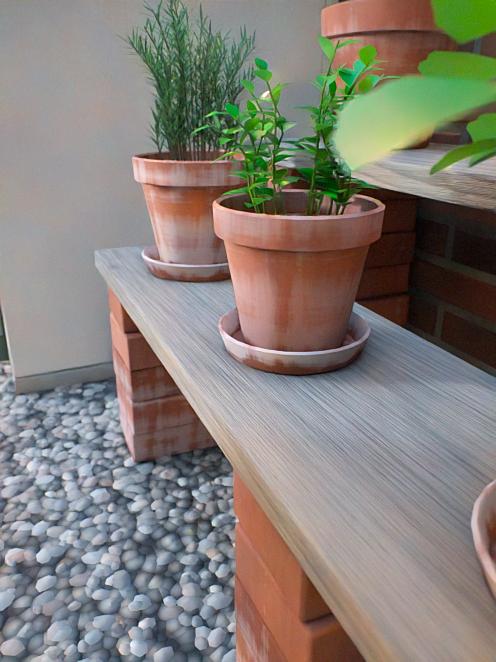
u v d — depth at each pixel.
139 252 0.911
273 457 0.386
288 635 0.387
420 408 0.449
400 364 0.524
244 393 0.471
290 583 0.366
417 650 0.251
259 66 0.454
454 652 0.250
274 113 0.463
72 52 0.940
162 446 0.905
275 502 0.354
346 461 0.382
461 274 0.907
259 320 0.506
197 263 0.768
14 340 1.066
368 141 0.134
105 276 0.855
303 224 0.440
